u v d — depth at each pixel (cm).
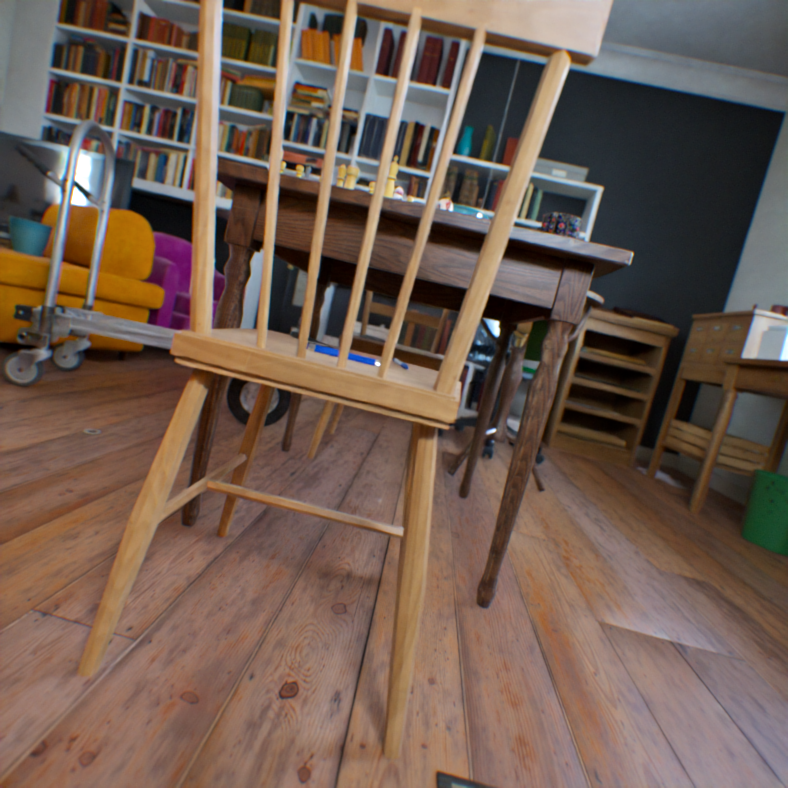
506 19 44.5
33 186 313.3
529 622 92.9
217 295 315.3
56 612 66.5
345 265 156.9
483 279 51.0
